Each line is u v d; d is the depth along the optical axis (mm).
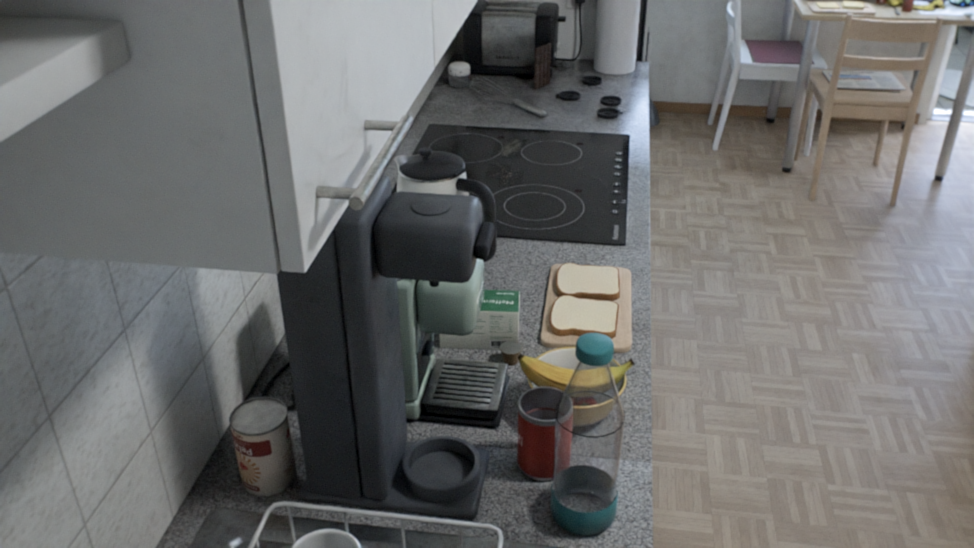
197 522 1156
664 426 2663
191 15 536
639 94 2518
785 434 2630
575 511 1108
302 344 1048
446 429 1308
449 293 1204
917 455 2550
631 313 1567
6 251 650
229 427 1315
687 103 4824
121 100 572
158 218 615
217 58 547
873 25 3518
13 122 451
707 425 2666
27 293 831
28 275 830
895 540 2283
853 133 4599
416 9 892
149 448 1081
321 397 1086
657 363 2930
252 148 576
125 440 1024
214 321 1236
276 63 545
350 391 1079
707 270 3435
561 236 1799
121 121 580
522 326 1535
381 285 1045
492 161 2117
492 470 1235
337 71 658
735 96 4777
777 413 2711
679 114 4842
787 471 2498
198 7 532
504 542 1123
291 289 1010
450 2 1063
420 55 925
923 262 3477
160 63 555
